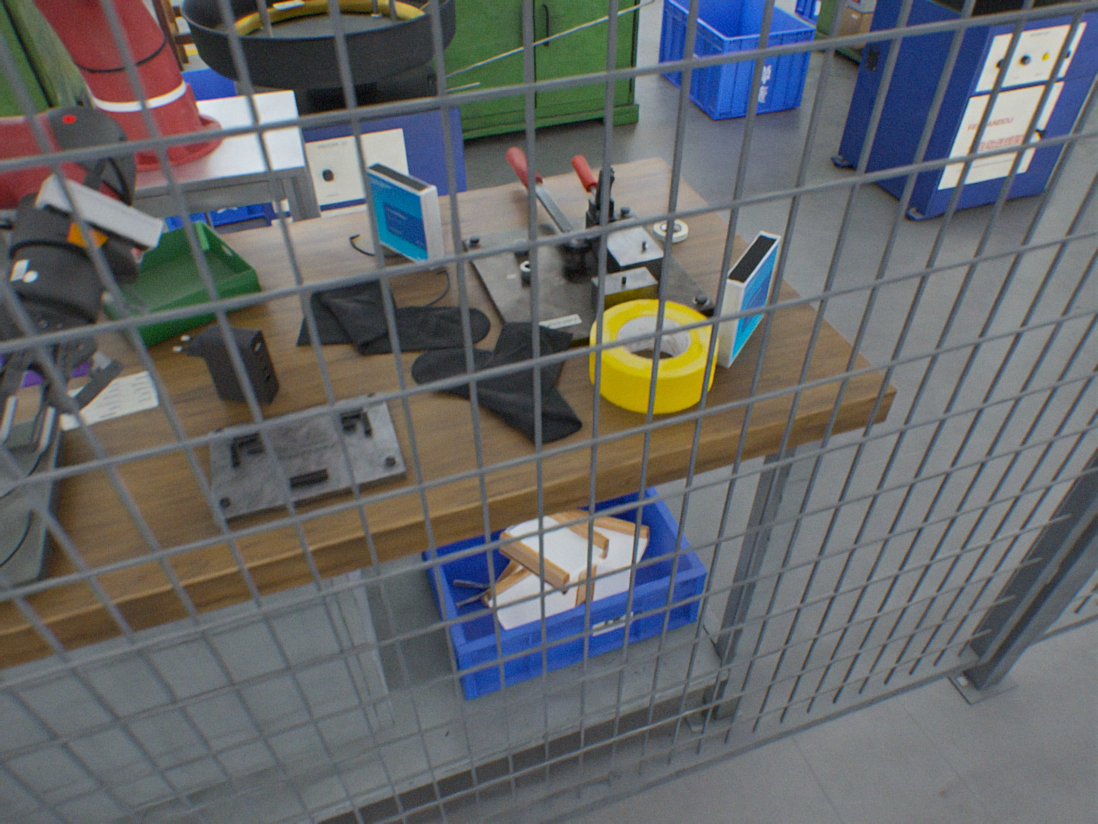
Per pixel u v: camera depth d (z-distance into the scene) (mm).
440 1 1998
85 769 730
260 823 911
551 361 584
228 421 832
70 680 837
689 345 838
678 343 880
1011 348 786
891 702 1433
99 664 836
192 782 1048
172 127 1240
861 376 870
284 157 1259
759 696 1445
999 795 1313
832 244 2564
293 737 1059
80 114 744
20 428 801
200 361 906
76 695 856
